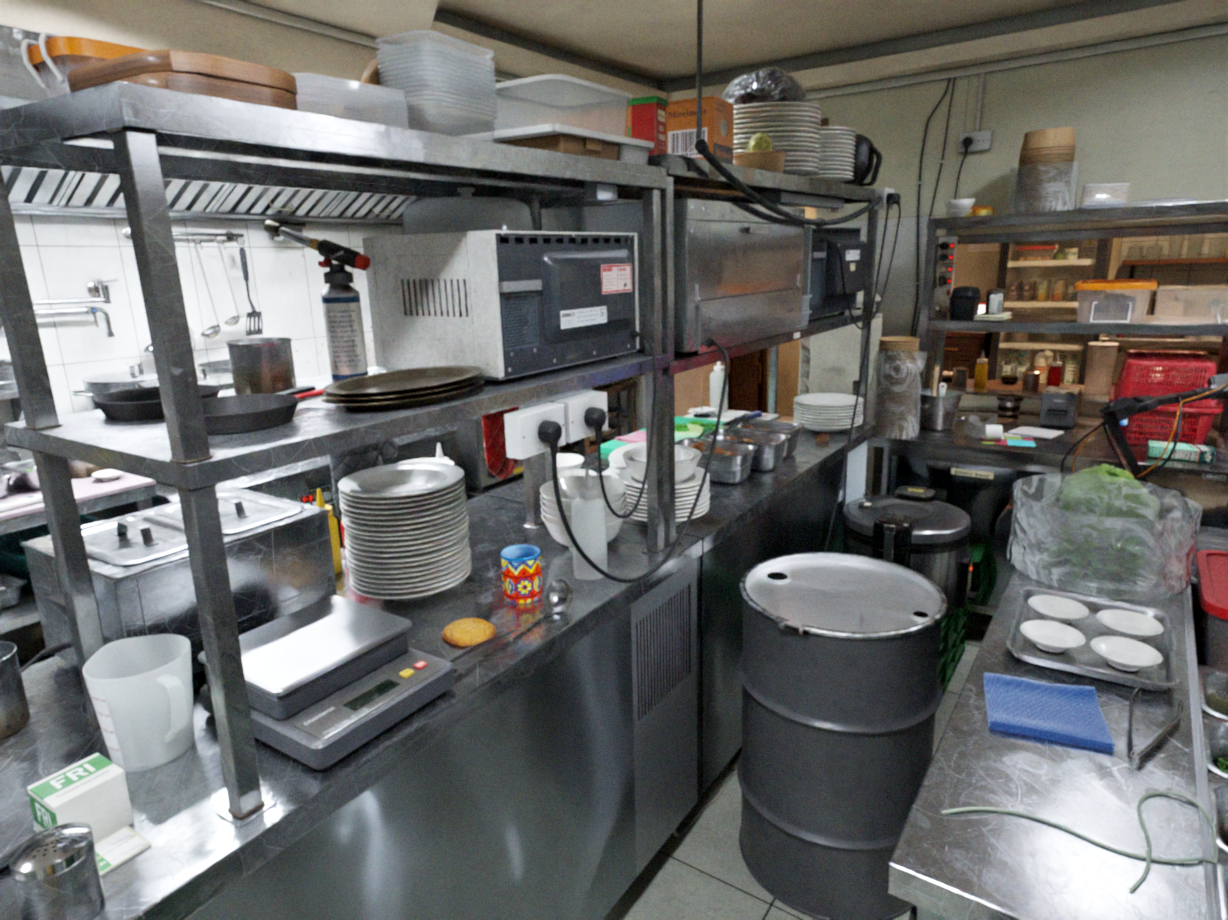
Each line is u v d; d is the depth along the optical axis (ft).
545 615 4.948
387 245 4.646
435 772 4.005
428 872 4.053
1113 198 9.773
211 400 3.724
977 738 3.648
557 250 4.681
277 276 11.129
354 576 5.152
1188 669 4.213
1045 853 2.972
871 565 6.717
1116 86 10.078
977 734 3.678
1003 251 17.370
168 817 3.295
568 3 9.176
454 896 4.247
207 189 9.436
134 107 2.589
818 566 6.743
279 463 3.155
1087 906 2.743
